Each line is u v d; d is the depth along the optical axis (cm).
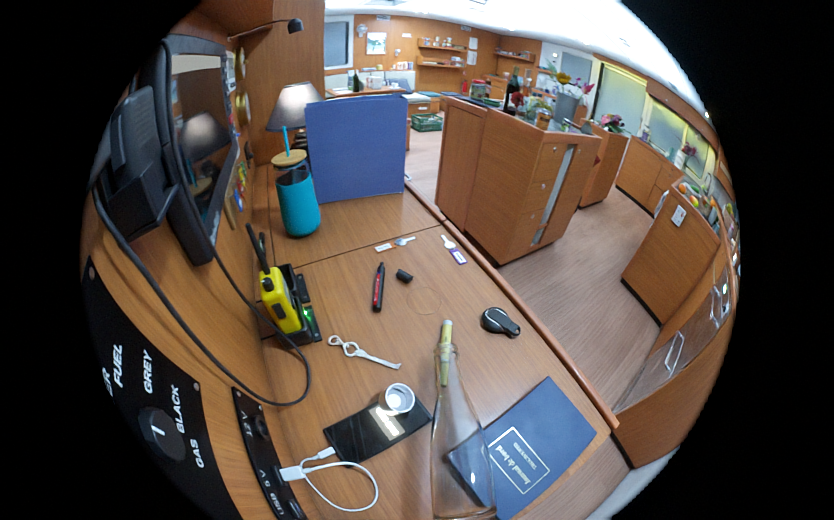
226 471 10.8
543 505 61.6
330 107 53.6
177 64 10.7
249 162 75.1
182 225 18.3
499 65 463.2
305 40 66.8
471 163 154.0
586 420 29.5
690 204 87.2
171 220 17.3
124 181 7.3
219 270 30.6
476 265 57.2
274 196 74.9
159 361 10.0
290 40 63.9
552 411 31.7
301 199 53.6
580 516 47.3
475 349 42.5
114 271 7.5
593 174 203.4
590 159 132.1
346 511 21.7
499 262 158.2
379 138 63.3
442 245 61.4
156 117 10.7
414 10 271.3
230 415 17.7
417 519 21.5
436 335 44.4
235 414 18.8
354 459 27.6
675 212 100.4
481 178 149.6
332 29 300.6
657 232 120.9
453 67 421.5
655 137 231.0
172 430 6.6
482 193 153.4
